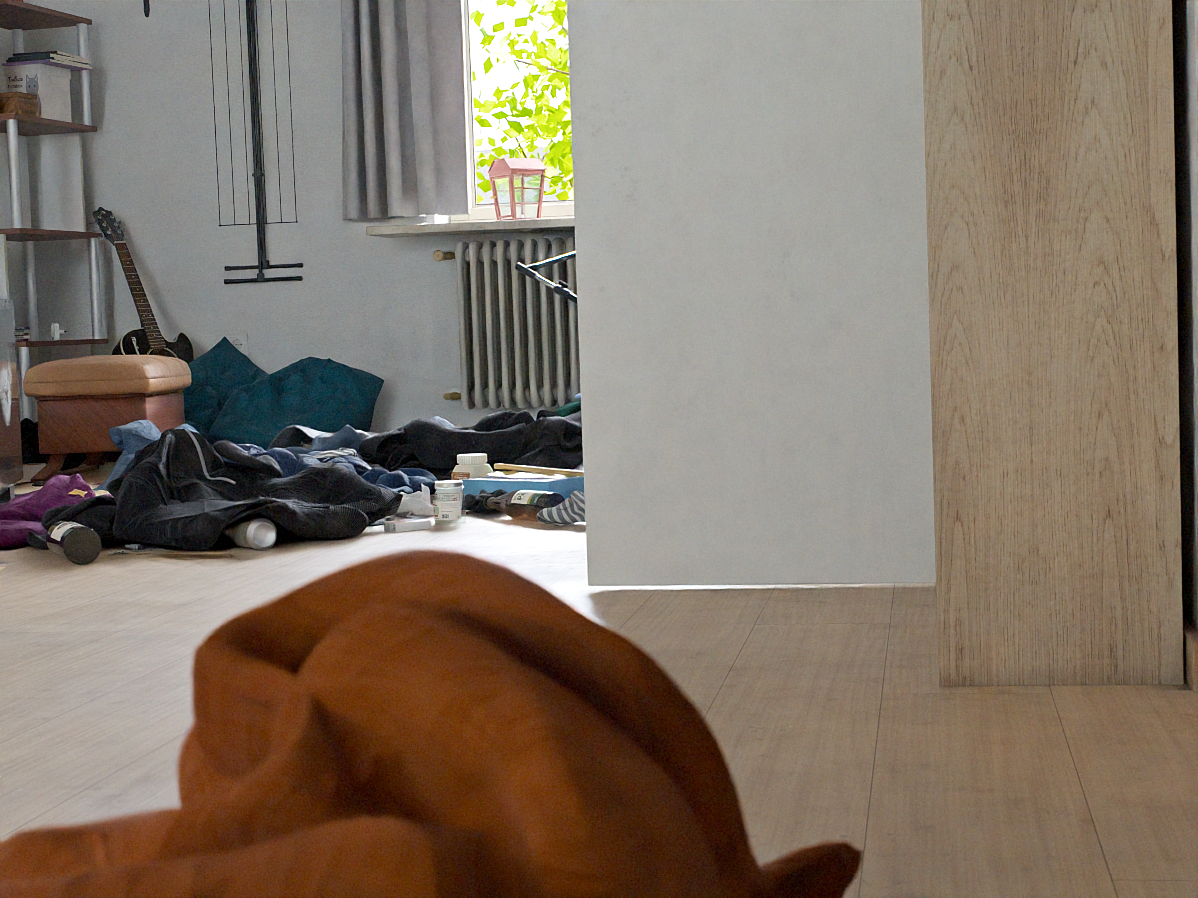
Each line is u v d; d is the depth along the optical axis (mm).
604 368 3259
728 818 470
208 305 7424
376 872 372
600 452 3270
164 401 6456
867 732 2114
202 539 4071
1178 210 2410
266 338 7397
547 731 426
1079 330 2303
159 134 7407
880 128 3147
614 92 3224
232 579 3615
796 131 3172
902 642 2676
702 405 3232
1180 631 2308
